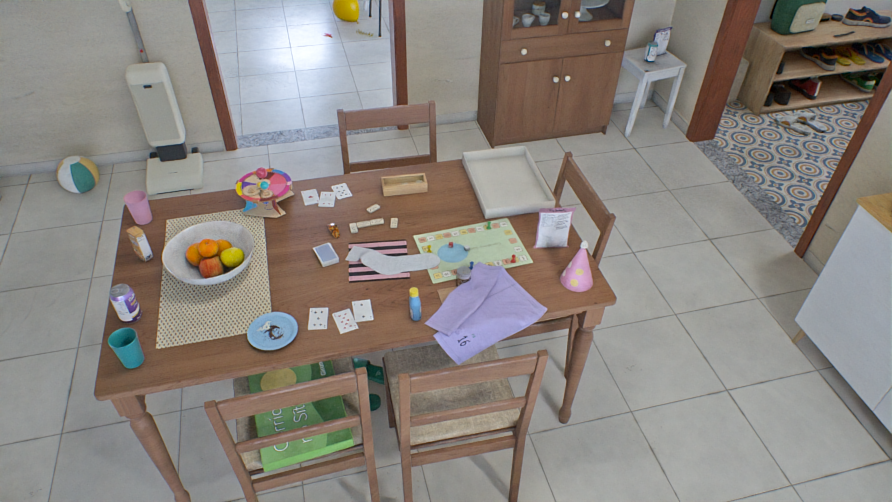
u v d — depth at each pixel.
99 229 3.502
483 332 2.066
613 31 3.772
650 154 4.130
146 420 2.018
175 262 2.161
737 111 4.538
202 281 2.050
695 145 4.215
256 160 3.995
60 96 3.596
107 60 3.532
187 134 3.932
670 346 2.994
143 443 2.069
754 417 2.725
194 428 2.633
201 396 2.745
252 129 4.246
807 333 2.871
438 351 2.372
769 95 4.449
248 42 5.160
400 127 4.260
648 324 3.089
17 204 3.641
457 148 4.135
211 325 2.033
